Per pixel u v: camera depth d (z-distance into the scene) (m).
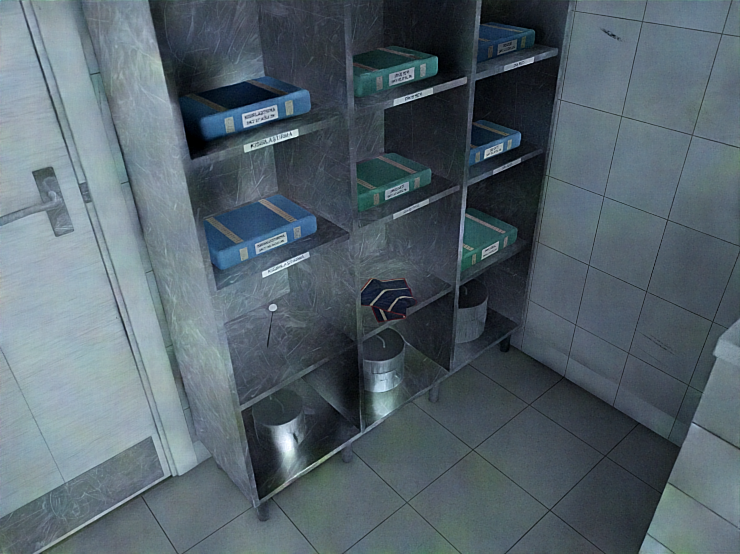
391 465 1.939
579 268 2.007
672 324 1.820
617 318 1.966
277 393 1.849
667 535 1.362
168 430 1.808
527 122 1.916
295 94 1.285
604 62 1.670
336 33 1.236
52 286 1.405
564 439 2.010
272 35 1.417
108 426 1.676
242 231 1.400
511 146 1.876
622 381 2.050
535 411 2.116
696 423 1.191
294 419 1.770
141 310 1.572
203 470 1.939
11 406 1.463
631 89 1.641
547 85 1.810
